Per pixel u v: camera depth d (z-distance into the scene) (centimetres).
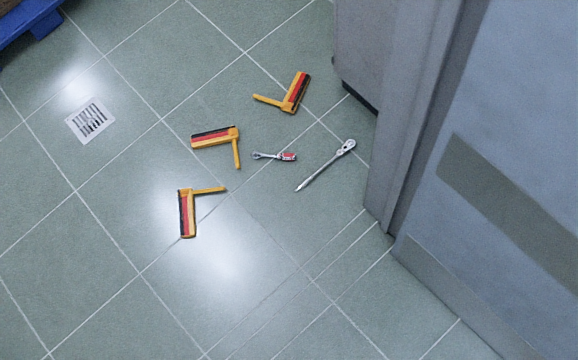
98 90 200.5
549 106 63.6
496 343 150.6
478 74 70.5
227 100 194.6
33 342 168.4
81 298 172.7
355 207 177.3
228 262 173.8
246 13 207.9
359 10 145.4
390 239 172.7
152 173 186.6
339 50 173.0
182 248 176.4
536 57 59.4
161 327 167.8
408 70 94.4
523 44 59.5
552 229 83.2
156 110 195.4
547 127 66.8
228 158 186.6
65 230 181.5
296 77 193.5
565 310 100.2
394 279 168.2
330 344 162.6
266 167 184.4
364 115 188.7
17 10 202.6
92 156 190.7
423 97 94.3
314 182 181.3
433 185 108.0
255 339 164.7
